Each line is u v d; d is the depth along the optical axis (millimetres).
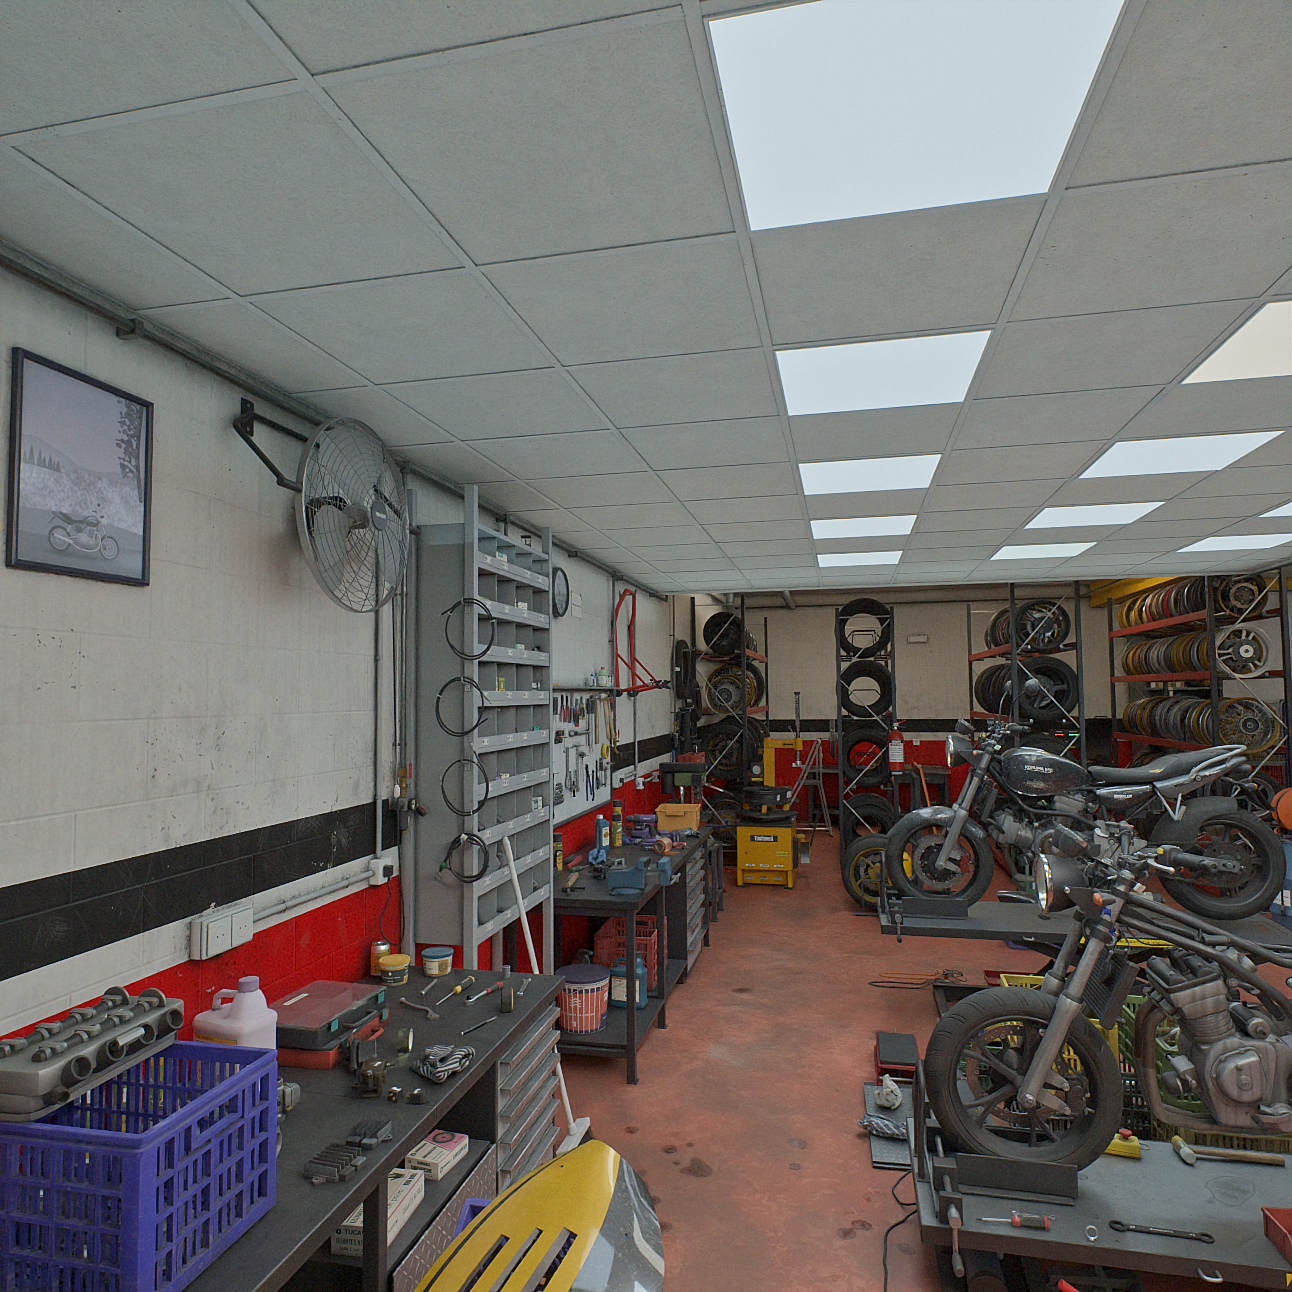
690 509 4422
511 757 3708
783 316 2169
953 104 1381
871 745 12236
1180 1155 2861
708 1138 3573
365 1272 1871
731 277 1961
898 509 4470
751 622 12712
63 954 1883
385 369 2496
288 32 1228
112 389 2022
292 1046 2291
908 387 2661
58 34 1226
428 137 1460
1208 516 4729
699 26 1219
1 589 1763
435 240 1791
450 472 3650
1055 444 3305
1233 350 2394
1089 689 11633
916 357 2423
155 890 2137
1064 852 2721
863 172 1559
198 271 1904
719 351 2377
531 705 3919
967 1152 2754
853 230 1768
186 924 2234
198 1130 1831
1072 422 3046
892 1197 3143
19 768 1793
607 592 6295
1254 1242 2423
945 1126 2774
